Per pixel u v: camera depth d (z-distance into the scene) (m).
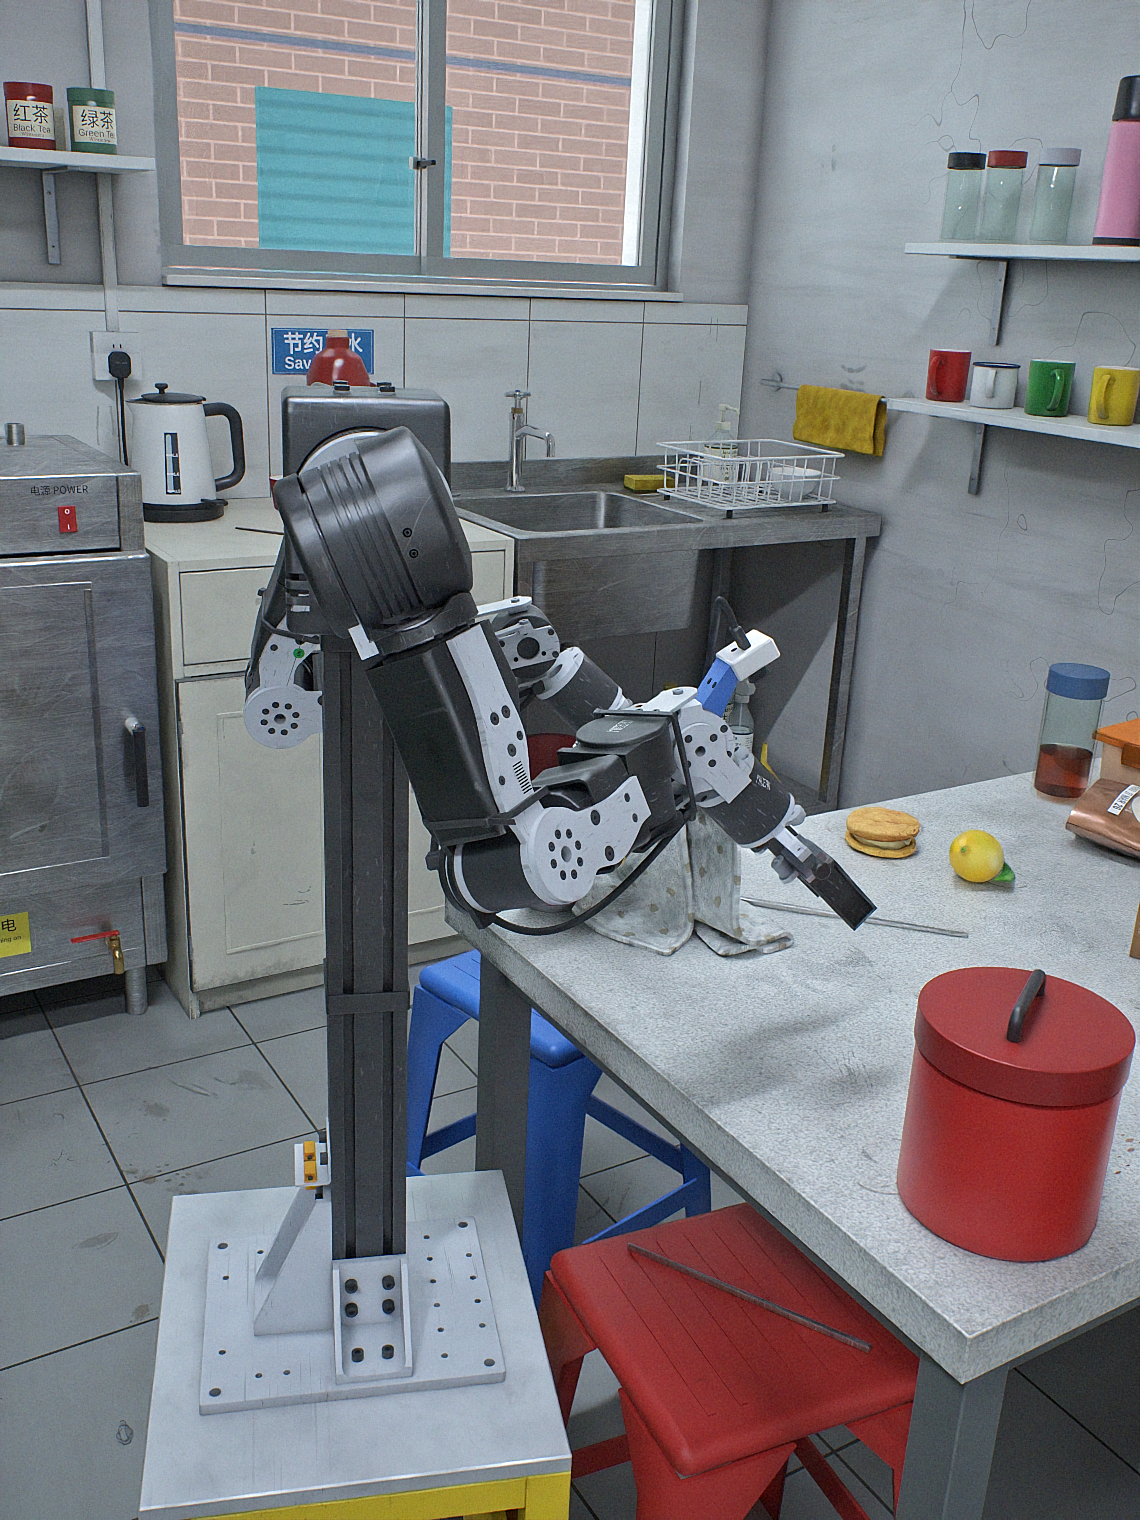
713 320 3.365
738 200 3.309
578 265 3.209
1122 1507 1.642
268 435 2.894
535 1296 1.763
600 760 0.935
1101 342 2.574
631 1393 1.190
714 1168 1.121
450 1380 1.137
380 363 2.971
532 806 0.858
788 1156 1.004
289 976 2.677
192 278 2.708
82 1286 1.909
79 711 2.282
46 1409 1.706
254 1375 1.129
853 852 1.536
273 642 1.160
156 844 2.420
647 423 3.357
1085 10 2.510
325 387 0.982
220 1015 2.595
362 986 1.083
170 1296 1.223
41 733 2.261
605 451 3.321
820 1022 1.185
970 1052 0.870
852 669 3.262
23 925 2.388
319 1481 1.047
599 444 3.306
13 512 2.180
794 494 3.071
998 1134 0.875
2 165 2.483
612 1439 1.491
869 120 2.987
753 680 1.050
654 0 3.117
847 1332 1.252
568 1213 1.756
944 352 2.756
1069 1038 0.890
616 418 3.309
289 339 2.854
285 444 0.921
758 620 3.534
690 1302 1.279
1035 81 2.619
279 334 2.840
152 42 2.616
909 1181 0.939
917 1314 0.877
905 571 3.075
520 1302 1.236
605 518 3.220
